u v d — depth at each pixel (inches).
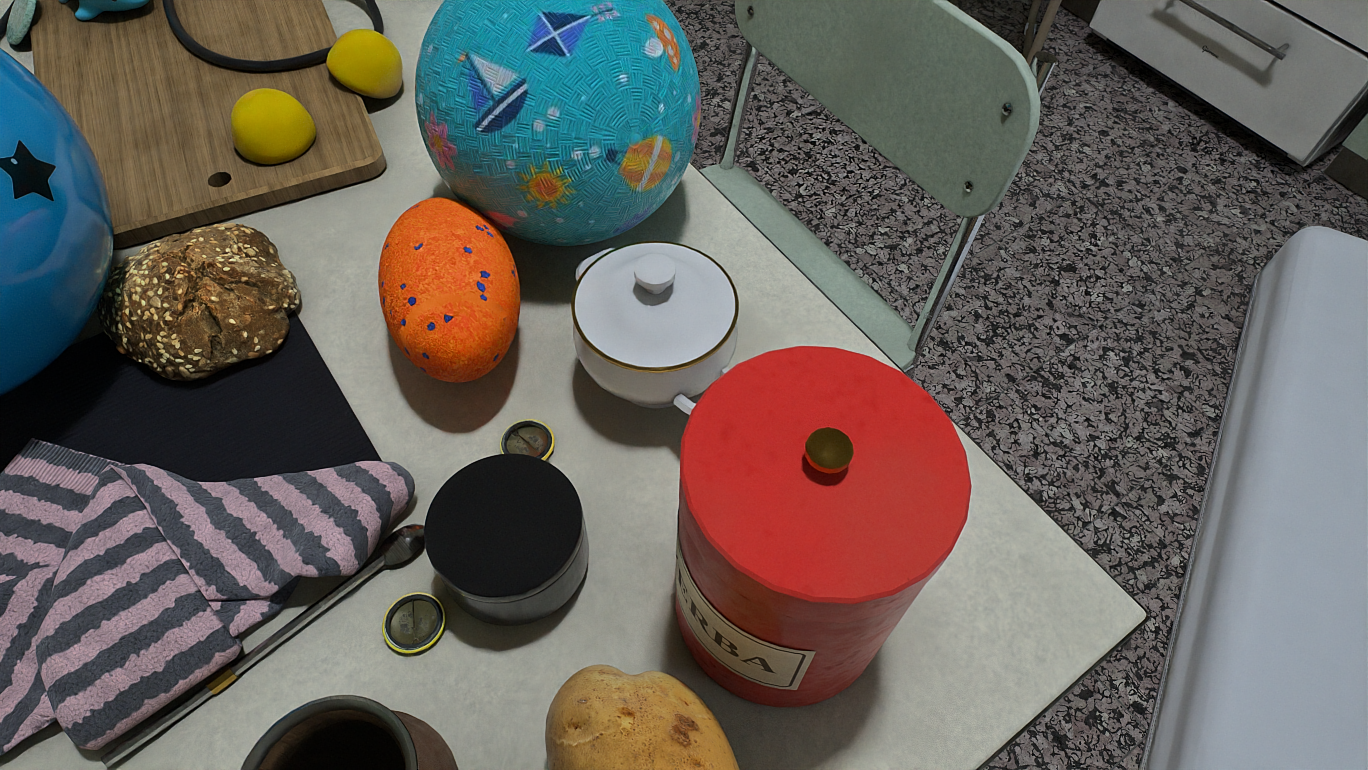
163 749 15.86
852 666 14.86
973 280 62.73
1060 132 72.33
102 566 16.13
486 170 19.01
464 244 18.82
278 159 23.42
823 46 33.02
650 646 17.19
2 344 16.78
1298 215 67.57
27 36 27.58
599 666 15.12
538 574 15.81
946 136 29.96
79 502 18.15
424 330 17.90
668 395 18.47
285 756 12.97
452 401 20.30
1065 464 54.28
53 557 17.43
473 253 18.76
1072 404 56.86
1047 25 62.97
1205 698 41.41
